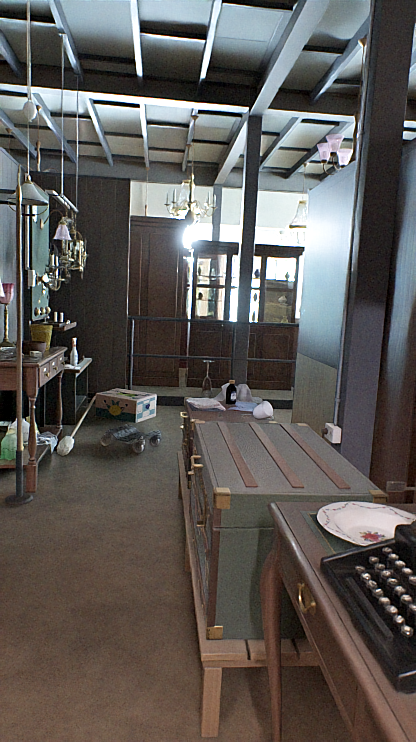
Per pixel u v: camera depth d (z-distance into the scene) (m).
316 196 3.577
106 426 4.919
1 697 1.641
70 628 1.981
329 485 1.559
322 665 0.918
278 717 1.317
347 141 7.178
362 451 2.511
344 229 3.009
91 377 5.830
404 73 2.279
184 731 1.547
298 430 2.197
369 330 2.428
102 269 5.675
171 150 8.130
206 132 7.233
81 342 5.765
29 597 2.164
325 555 1.025
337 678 0.846
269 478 1.592
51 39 4.798
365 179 2.330
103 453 4.103
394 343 2.411
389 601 0.811
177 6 4.135
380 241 2.374
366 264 2.382
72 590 2.228
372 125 2.297
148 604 2.154
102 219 5.601
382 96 2.283
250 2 3.988
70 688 1.689
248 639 1.525
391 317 2.451
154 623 2.034
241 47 4.744
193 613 2.110
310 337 3.589
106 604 2.141
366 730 0.732
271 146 7.605
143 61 5.135
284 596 1.513
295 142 7.482
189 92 5.584
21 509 3.004
